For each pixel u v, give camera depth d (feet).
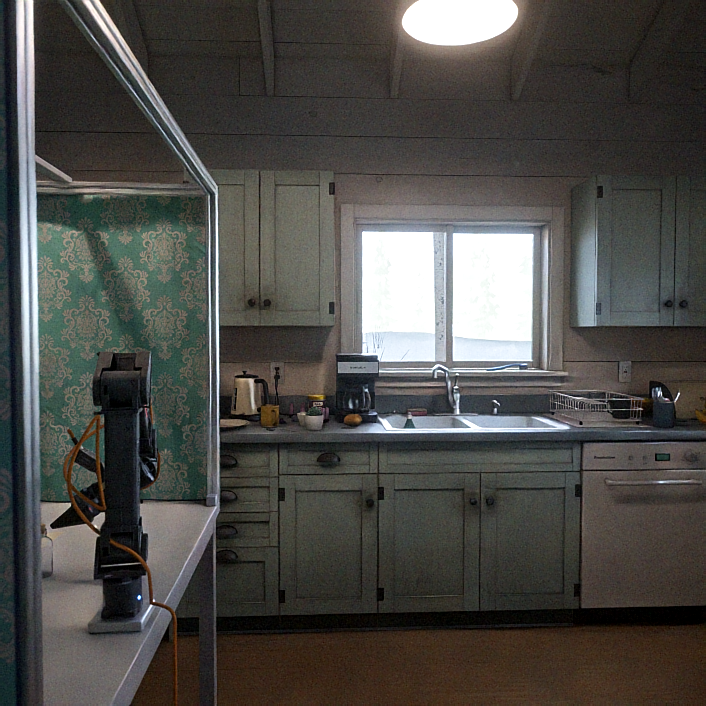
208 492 5.724
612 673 8.130
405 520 9.085
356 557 9.066
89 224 5.737
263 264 9.743
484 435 8.960
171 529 4.980
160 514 5.387
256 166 10.731
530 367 11.450
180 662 8.392
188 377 5.796
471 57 10.794
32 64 1.904
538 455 9.155
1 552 1.811
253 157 10.724
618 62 10.958
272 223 9.729
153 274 5.759
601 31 10.385
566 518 9.181
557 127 10.973
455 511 9.119
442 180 10.902
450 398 10.514
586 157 11.020
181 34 10.260
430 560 9.124
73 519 4.007
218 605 8.960
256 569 8.997
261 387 10.862
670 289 10.089
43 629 3.309
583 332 11.121
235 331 10.804
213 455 5.738
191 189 5.646
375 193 10.850
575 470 9.164
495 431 9.015
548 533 9.201
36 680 1.941
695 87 11.091
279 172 9.710
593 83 10.995
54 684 2.794
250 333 10.818
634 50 10.738
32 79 1.904
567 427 9.309
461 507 9.121
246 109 10.689
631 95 10.939
